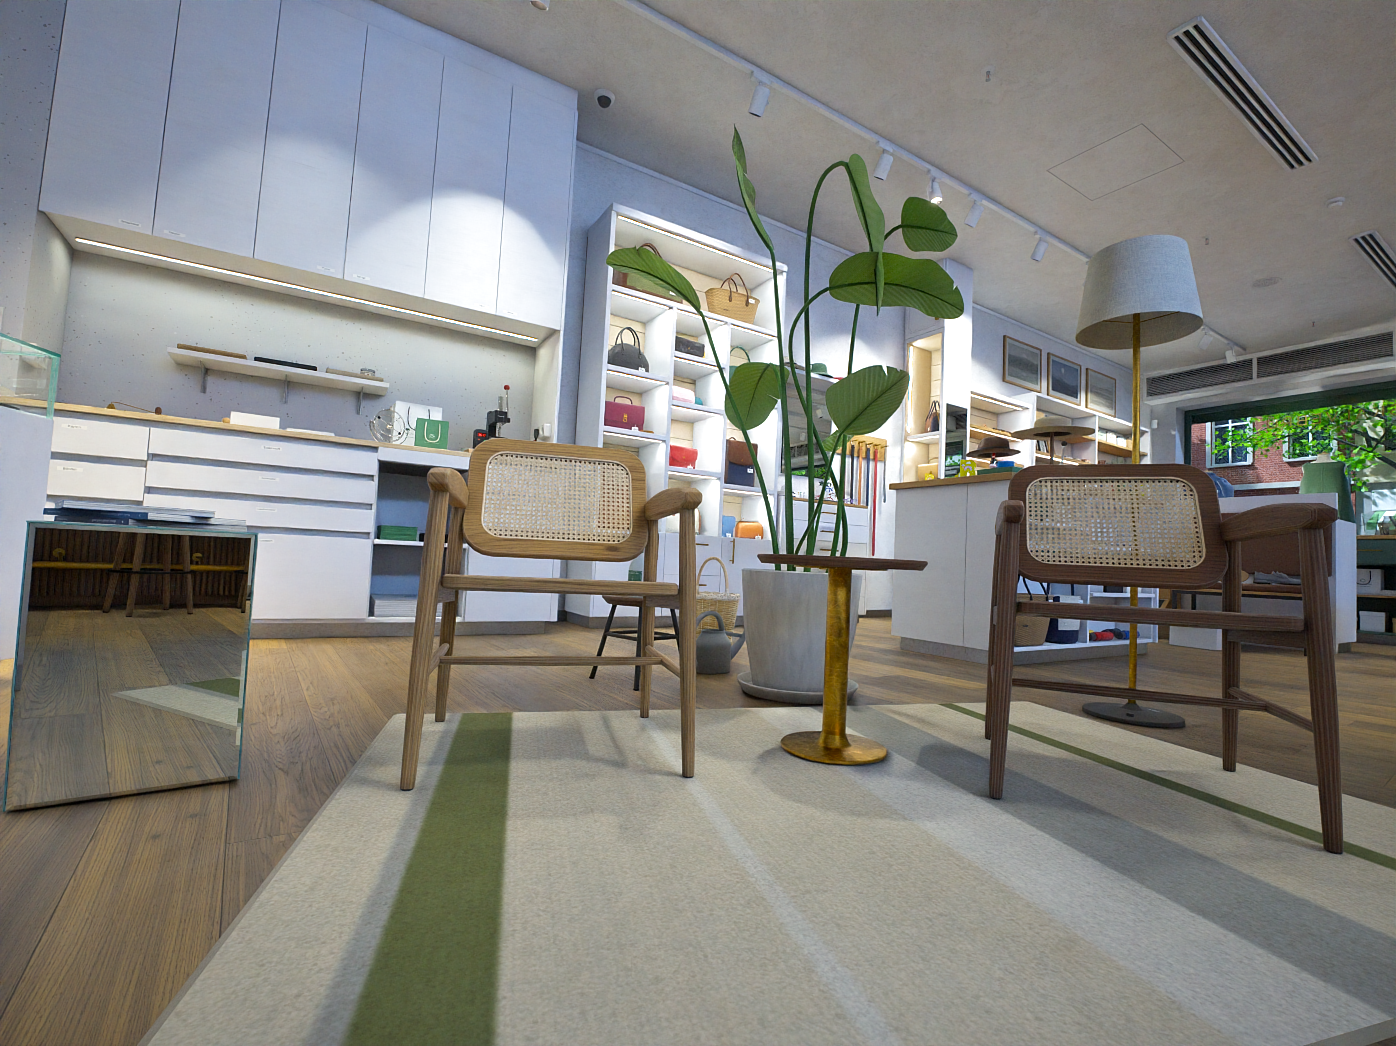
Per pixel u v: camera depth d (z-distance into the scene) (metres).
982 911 0.803
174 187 2.709
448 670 1.562
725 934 0.730
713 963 0.675
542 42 3.395
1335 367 6.775
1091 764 1.460
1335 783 1.018
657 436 4.030
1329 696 1.037
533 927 0.725
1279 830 1.100
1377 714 2.194
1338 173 4.087
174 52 2.710
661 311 4.205
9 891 0.733
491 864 0.867
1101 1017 0.612
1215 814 1.169
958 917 0.787
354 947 0.668
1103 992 0.650
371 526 2.946
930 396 6.020
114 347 2.945
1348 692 2.644
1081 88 3.520
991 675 1.504
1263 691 2.591
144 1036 0.533
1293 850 1.017
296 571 2.784
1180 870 0.935
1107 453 7.856
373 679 2.042
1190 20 3.027
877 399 1.700
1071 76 3.439
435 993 0.606
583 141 4.220
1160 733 1.807
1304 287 5.700
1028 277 5.847
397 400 3.603
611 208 3.896
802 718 1.785
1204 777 1.391
